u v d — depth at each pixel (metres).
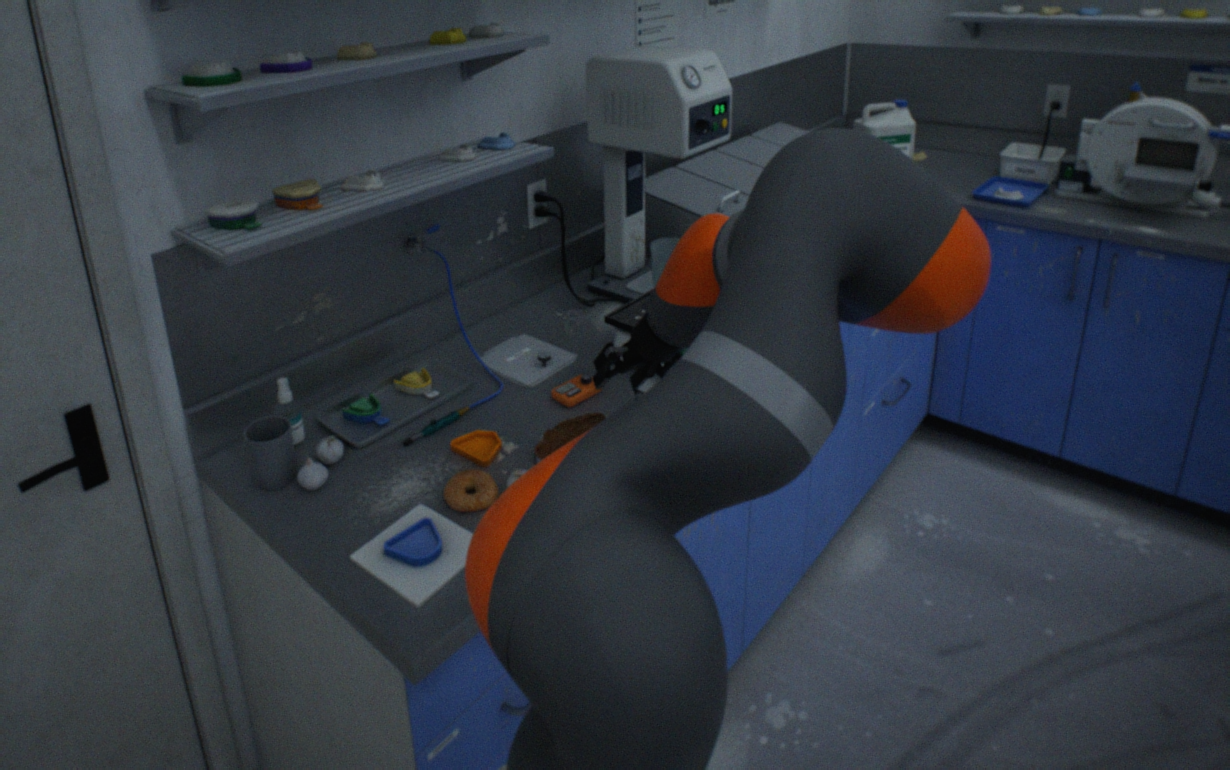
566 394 1.525
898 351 2.346
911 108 3.118
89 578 1.332
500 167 1.584
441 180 1.497
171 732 1.496
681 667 0.541
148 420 1.347
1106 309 2.273
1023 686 1.830
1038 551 2.230
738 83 2.632
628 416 0.667
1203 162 2.162
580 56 2.031
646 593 0.560
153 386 1.359
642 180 1.998
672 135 1.735
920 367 2.559
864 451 2.275
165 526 1.403
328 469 1.375
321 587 1.138
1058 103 2.736
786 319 0.641
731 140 2.661
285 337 1.531
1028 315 2.430
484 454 1.385
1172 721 1.697
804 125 3.059
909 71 3.089
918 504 2.454
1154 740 1.660
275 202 1.395
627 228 1.988
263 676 1.460
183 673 1.505
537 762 0.644
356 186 1.459
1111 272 2.212
